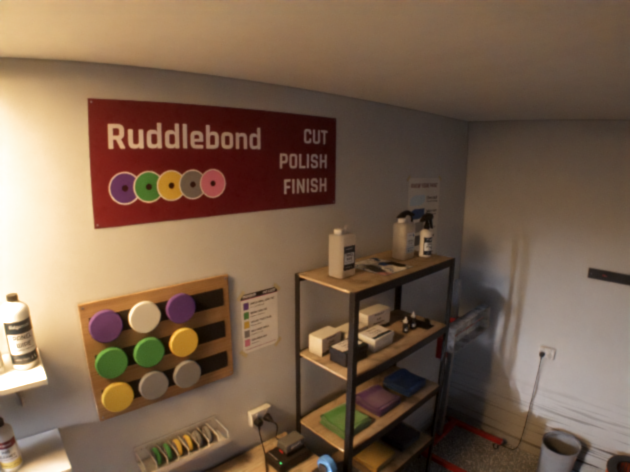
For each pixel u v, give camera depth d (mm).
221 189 1594
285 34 1008
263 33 997
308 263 1998
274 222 1811
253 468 1734
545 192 2629
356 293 1632
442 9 796
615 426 2344
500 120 2807
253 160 1681
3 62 986
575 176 2457
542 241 2686
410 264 2088
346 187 2115
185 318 1517
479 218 3043
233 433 1806
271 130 1723
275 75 1523
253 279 1772
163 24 888
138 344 1396
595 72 1175
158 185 1407
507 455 2855
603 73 1171
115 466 1400
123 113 1277
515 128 2730
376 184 2290
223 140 1567
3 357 1073
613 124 2220
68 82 1135
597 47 917
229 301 1698
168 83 1373
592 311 2454
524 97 1793
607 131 2256
